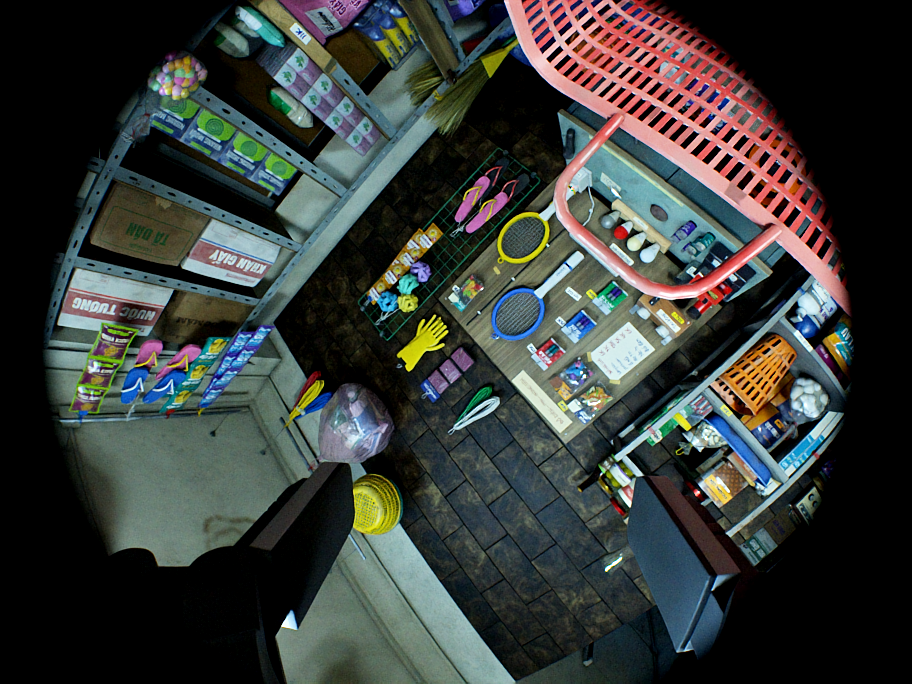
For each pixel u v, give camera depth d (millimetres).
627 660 2654
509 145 1708
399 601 1695
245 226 1215
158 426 1525
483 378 1657
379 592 1704
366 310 1954
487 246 1707
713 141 274
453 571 1627
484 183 1661
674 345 1338
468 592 1589
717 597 52
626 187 1265
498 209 1634
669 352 1343
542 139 1643
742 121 1165
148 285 1148
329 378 2014
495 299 1644
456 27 1468
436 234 1767
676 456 1317
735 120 263
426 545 1694
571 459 1473
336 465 94
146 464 1357
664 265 1375
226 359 1425
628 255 1433
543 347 1505
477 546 1595
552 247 1561
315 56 924
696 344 1325
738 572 53
